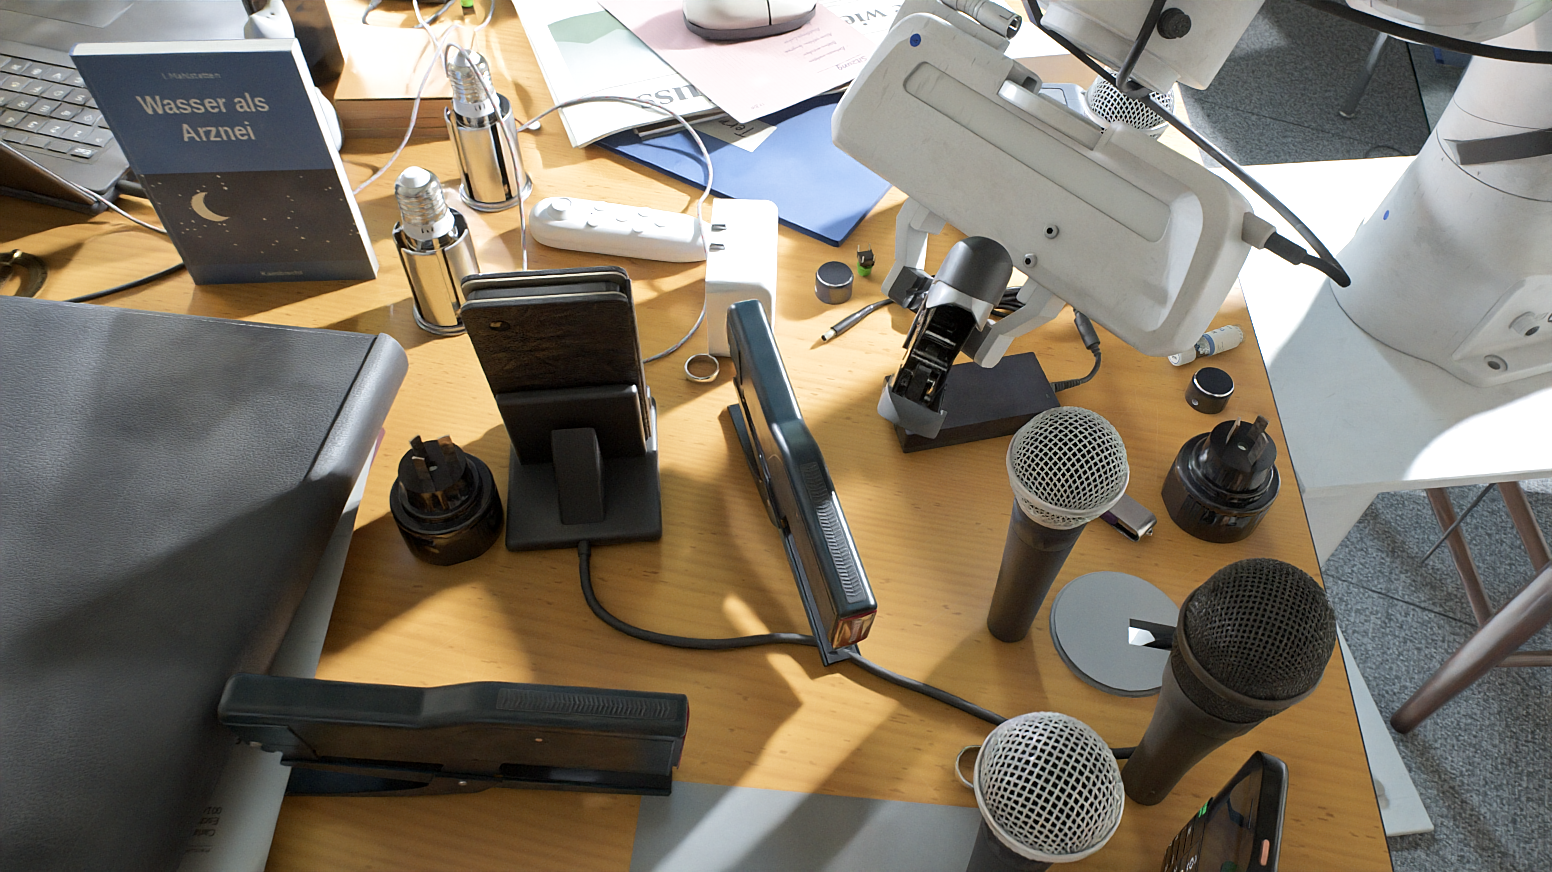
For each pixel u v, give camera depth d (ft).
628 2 2.958
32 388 1.893
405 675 1.817
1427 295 2.602
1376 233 2.699
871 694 1.810
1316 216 3.013
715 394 2.204
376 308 2.337
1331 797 1.715
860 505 2.043
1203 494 1.938
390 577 1.932
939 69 1.639
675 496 2.049
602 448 2.009
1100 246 1.505
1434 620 4.667
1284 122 6.821
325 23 2.719
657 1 2.962
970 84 1.610
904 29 1.670
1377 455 2.502
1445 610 4.698
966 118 1.624
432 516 1.862
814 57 2.807
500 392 1.843
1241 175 1.646
